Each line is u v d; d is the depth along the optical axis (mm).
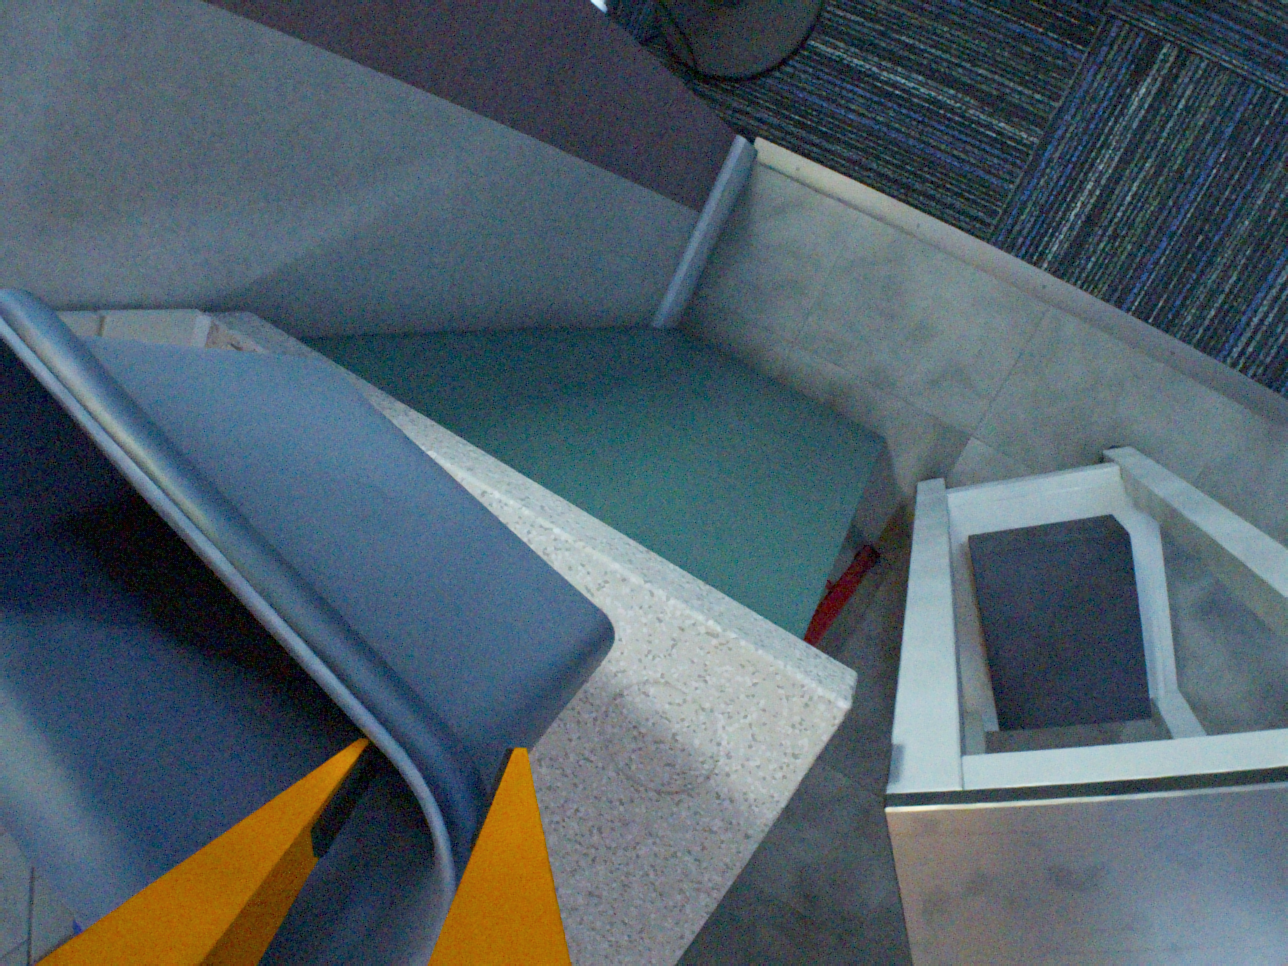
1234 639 1090
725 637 367
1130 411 1078
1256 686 1091
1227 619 1088
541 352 760
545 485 479
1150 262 1031
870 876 1367
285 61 399
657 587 376
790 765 370
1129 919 353
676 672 380
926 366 1160
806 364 1219
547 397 639
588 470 532
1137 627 906
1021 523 1021
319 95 432
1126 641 913
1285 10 906
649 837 406
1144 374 1062
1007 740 1236
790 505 664
